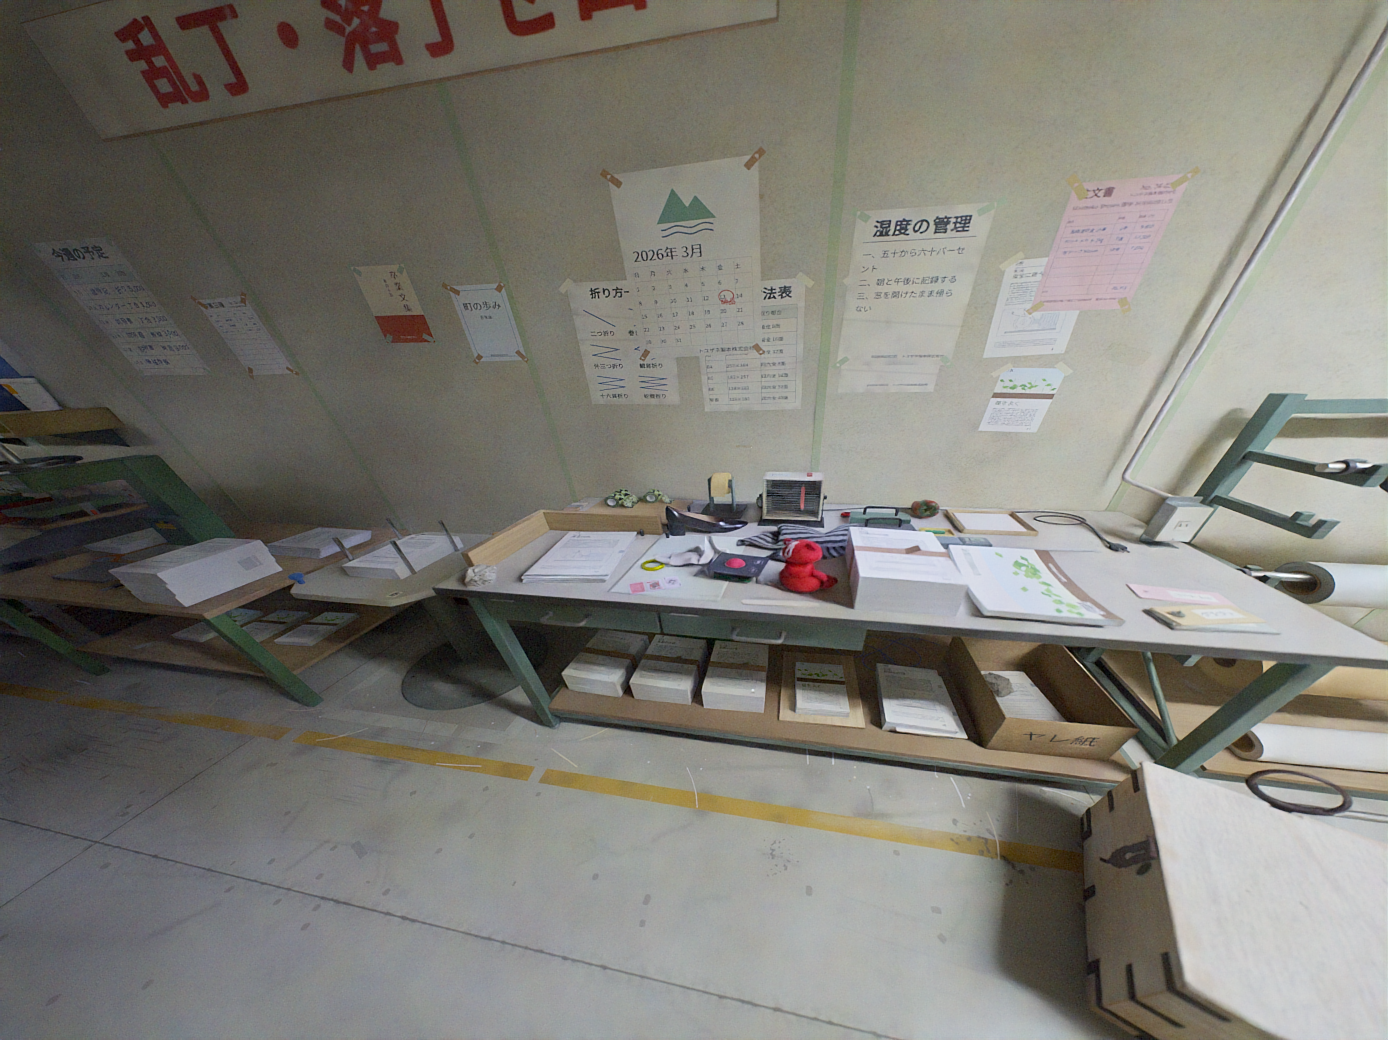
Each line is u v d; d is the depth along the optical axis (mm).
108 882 1016
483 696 1535
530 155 998
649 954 861
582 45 865
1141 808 847
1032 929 880
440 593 971
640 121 928
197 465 1872
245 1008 806
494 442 1523
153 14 951
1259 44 731
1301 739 1090
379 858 1048
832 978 819
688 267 1081
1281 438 1091
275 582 1400
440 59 915
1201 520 973
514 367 1333
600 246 1088
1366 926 634
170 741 1408
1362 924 636
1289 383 1017
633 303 1155
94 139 1137
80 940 912
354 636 1689
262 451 1752
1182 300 957
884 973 824
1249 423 1039
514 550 1129
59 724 1493
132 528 1887
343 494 1828
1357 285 893
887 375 1158
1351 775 1089
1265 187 831
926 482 1333
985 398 1153
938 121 851
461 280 1198
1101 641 723
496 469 1598
